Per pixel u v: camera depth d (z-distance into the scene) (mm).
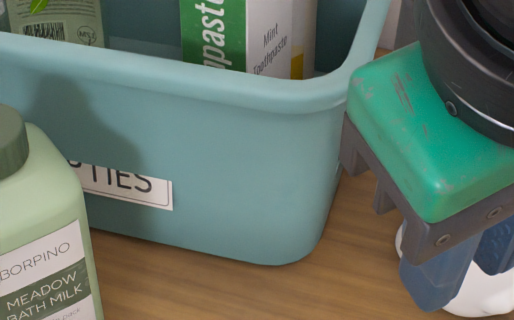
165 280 522
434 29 195
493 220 233
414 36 240
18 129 403
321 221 520
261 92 424
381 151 218
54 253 424
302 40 561
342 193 569
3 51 448
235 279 523
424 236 218
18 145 403
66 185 416
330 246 540
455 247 258
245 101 429
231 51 467
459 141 207
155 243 541
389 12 656
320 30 623
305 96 422
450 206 209
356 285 520
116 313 505
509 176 214
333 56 632
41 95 474
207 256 534
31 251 416
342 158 243
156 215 517
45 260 424
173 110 456
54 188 413
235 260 532
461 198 209
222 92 428
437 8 195
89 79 457
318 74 640
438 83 210
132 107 463
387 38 669
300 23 552
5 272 414
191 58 483
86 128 483
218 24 461
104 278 523
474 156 205
